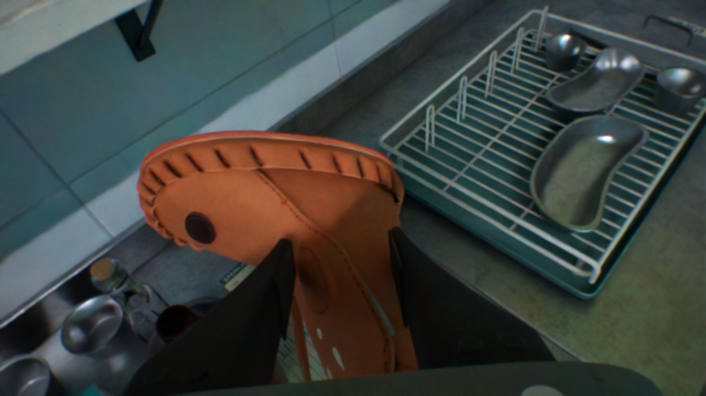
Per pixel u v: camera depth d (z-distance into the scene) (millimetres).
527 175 631
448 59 826
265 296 119
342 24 683
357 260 161
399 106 759
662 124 622
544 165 568
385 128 729
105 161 521
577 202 552
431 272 118
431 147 687
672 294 501
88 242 555
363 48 744
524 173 634
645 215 556
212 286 579
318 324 164
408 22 795
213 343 94
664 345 467
